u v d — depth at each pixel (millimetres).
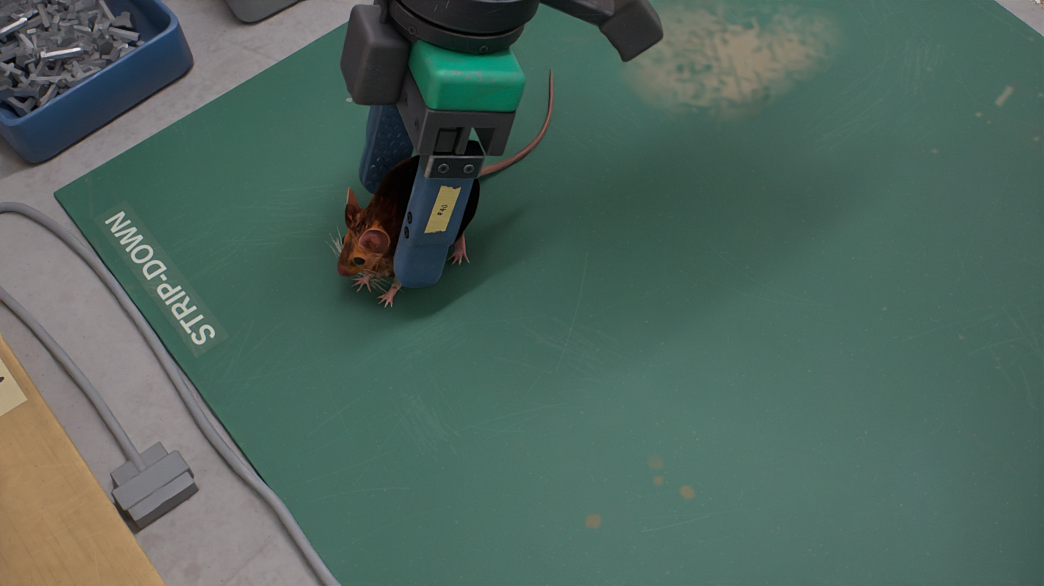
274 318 614
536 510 558
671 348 591
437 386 590
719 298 601
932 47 662
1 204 657
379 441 579
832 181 628
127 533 558
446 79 518
